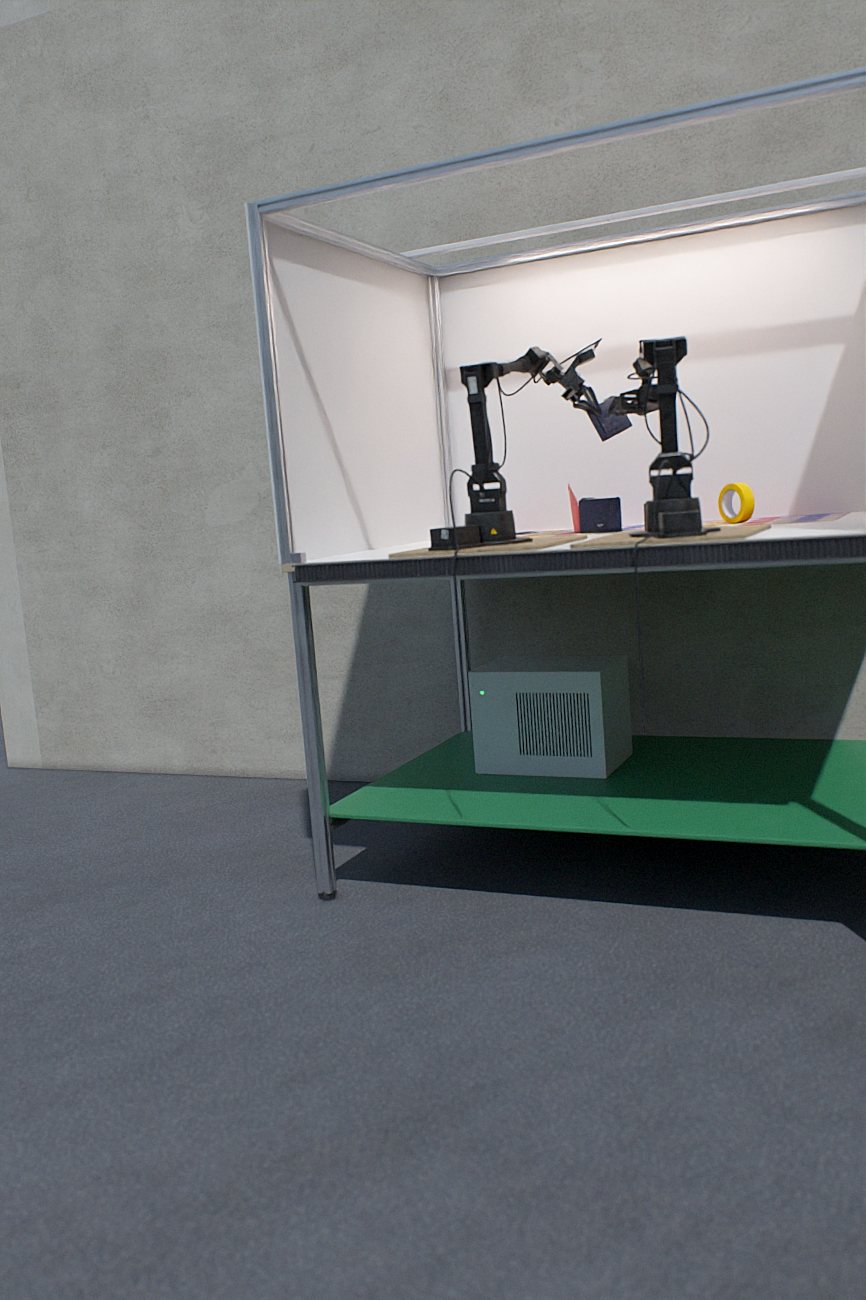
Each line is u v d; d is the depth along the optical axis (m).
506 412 3.644
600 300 3.460
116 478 4.443
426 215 3.738
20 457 4.632
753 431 3.328
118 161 4.211
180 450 4.295
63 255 4.383
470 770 3.286
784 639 3.466
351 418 3.183
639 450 3.480
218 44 3.962
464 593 3.784
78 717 4.718
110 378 4.380
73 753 4.761
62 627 4.679
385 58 3.714
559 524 3.626
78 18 4.188
